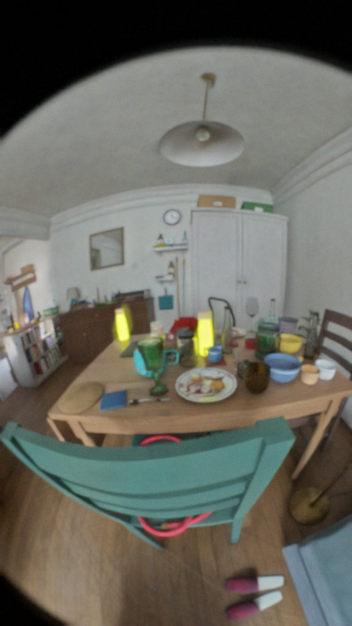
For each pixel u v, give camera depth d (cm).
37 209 97.1
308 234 158.2
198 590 30.8
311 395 54.2
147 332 228.1
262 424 18.4
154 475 15.0
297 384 60.4
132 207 184.5
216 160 55.0
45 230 147.4
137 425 52.1
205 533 62.2
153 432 54.3
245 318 229.0
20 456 11.8
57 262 189.1
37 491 52.6
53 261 185.7
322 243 140.7
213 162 56.3
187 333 68.4
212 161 55.7
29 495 45.8
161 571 38.3
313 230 147.9
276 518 68.8
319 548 28.1
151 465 14.2
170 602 21.8
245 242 187.9
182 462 15.2
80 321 201.7
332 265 135.5
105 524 55.2
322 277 153.7
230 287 210.1
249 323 233.5
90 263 206.6
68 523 45.3
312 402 53.2
